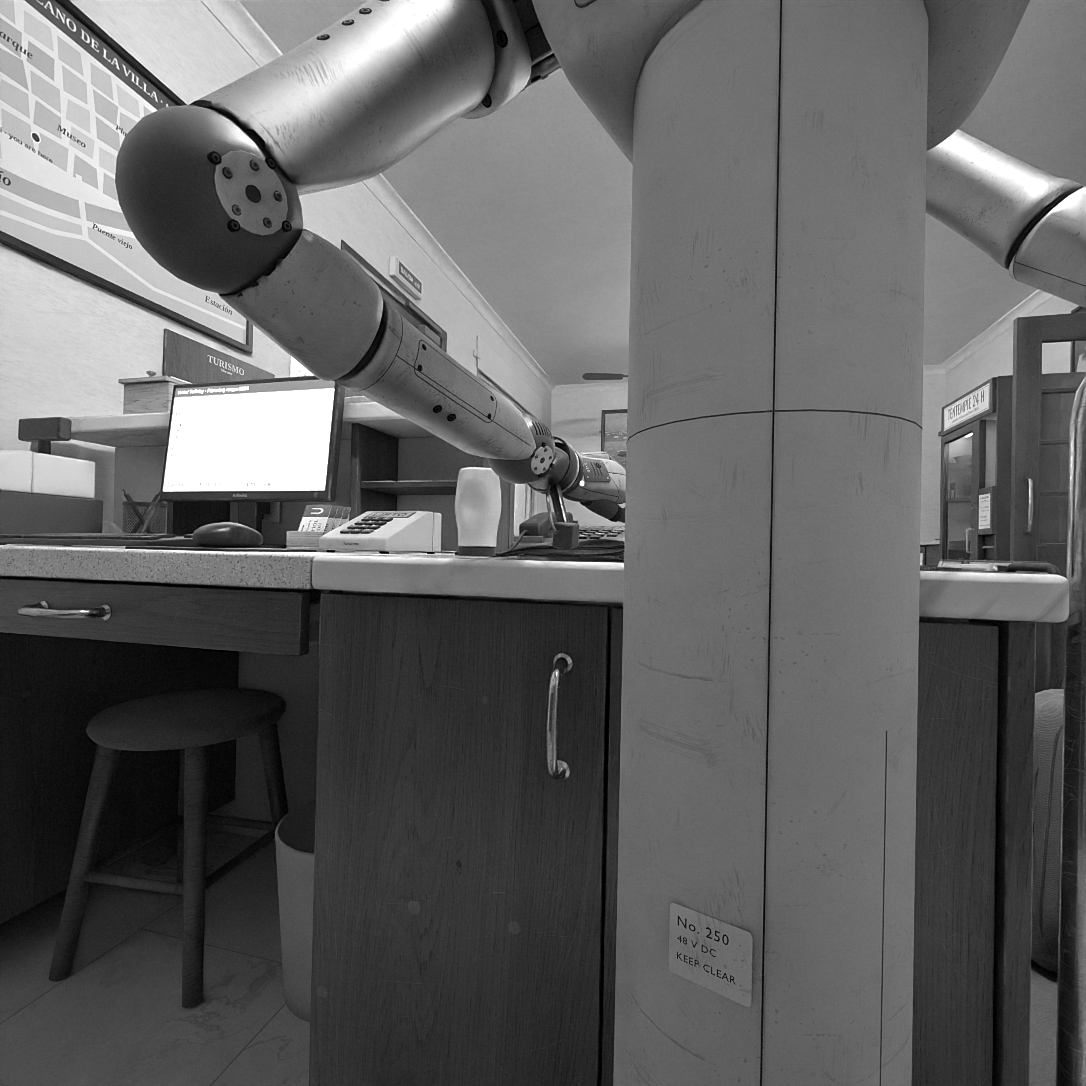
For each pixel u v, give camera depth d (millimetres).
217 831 1520
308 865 900
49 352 1512
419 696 626
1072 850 554
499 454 546
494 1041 598
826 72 245
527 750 593
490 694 605
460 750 613
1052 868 785
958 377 5374
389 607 637
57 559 741
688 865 261
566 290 4198
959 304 4284
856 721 244
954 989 492
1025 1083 471
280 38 2163
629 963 294
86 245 1590
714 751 255
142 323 1763
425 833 622
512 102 2447
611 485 689
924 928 499
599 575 559
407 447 1399
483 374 4635
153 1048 864
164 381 1467
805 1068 241
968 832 491
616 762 570
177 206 297
